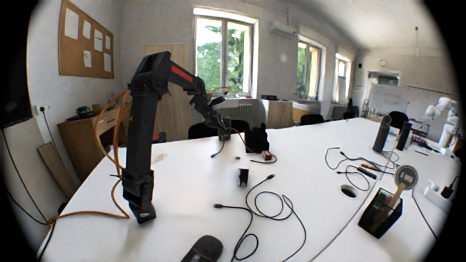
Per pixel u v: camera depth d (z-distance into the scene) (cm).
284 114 305.1
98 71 120.3
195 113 272.4
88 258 12.8
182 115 222.8
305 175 47.5
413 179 14.5
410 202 20.3
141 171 26.0
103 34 114.5
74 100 83.1
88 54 94.3
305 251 20.4
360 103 455.4
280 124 310.4
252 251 22.0
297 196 37.3
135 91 25.9
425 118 58.6
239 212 32.8
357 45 369.0
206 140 81.5
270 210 33.1
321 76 389.6
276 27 247.6
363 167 48.7
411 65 214.8
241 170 40.5
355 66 442.2
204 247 20.2
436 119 160.7
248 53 292.1
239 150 69.4
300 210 31.9
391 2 99.7
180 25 201.3
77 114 88.4
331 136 92.2
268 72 300.8
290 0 228.7
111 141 133.1
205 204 35.2
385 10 130.5
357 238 18.3
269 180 46.0
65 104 71.0
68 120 67.6
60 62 57.0
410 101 247.5
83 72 91.6
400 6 93.3
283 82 325.6
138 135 25.3
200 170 51.6
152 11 171.5
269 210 33.1
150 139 28.7
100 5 88.6
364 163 51.9
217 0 195.6
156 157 59.0
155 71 25.5
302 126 118.0
